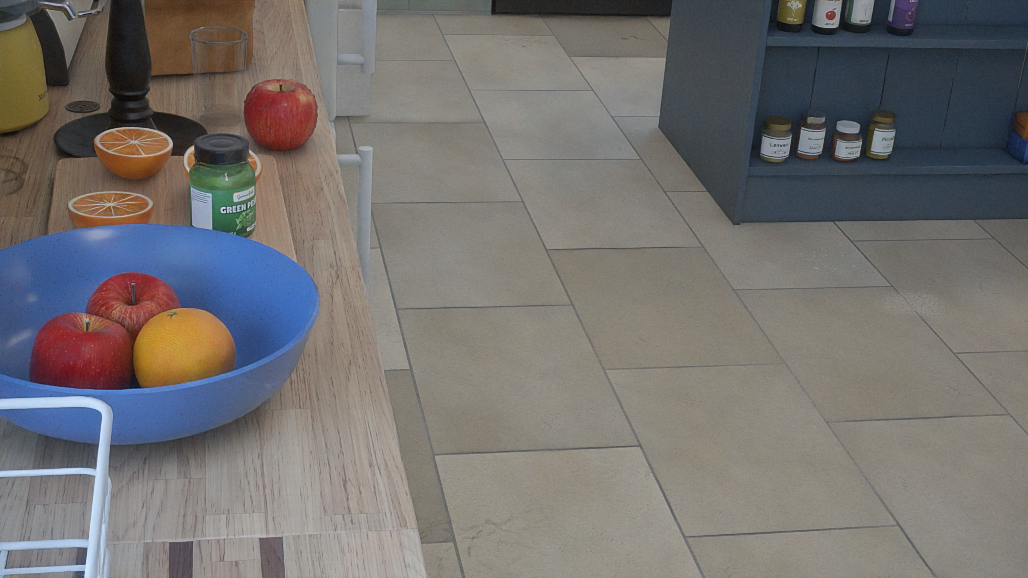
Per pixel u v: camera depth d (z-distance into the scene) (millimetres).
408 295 3408
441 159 4184
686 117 4265
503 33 5330
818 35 3730
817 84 3912
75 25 1918
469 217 3832
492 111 4573
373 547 1009
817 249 3793
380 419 1158
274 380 1085
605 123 4543
